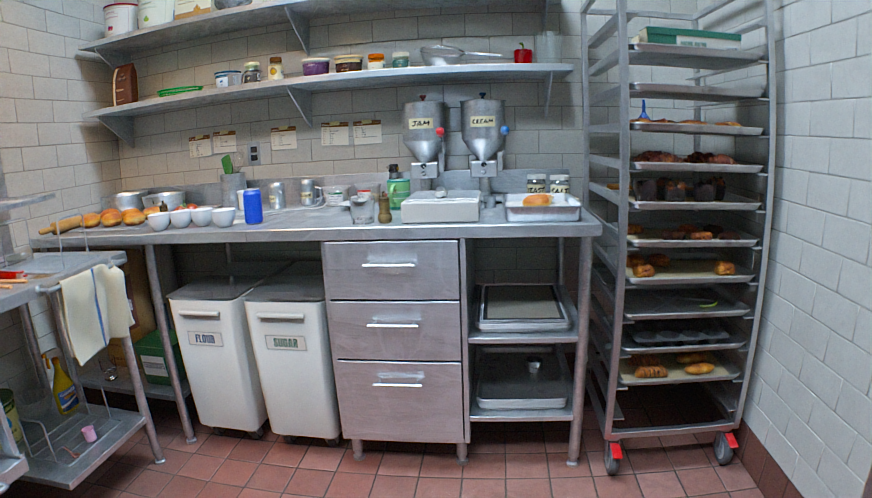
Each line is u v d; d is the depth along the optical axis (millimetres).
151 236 1601
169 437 1874
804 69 1195
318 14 1985
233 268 2117
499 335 1648
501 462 1775
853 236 1037
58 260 1389
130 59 2148
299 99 2007
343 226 1561
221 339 1722
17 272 1164
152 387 1858
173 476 1621
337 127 2161
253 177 2254
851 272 1046
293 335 1691
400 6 1966
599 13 1882
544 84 2039
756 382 1551
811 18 1120
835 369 1097
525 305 1826
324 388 1739
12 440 1042
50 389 1684
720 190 1590
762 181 1522
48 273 1217
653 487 1553
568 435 1923
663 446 1784
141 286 1965
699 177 2095
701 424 1606
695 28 1856
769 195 1391
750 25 1373
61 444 1385
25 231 1662
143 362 1852
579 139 2103
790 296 1354
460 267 1560
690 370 1607
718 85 1812
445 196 1592
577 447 1695
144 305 1984
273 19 1976
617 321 1525
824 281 1169
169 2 1912
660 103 2035
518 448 1857
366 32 2061
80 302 1227
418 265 1549
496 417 1697
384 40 2065
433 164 1987
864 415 962
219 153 2238
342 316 1609
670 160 1431
